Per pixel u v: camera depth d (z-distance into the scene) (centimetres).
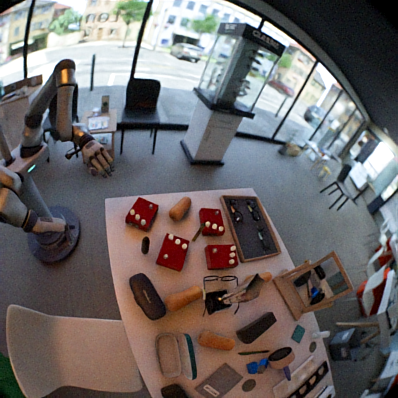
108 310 98.2
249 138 324.1
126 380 44.9
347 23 40.6
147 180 181.8
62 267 103.6
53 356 35.8
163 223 70.3
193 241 69.1
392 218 279.6
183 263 58.5
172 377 33.4
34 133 57.7
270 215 203.4
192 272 61.1
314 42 146.5
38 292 83.0
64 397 34.8
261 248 75.2
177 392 28.9
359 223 292.1
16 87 90.4
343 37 71.7
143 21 109.6
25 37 50.3
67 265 106.2
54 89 43.8
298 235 197.4
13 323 24.5
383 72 63.9
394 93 76.5
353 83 200.3
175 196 80.6
